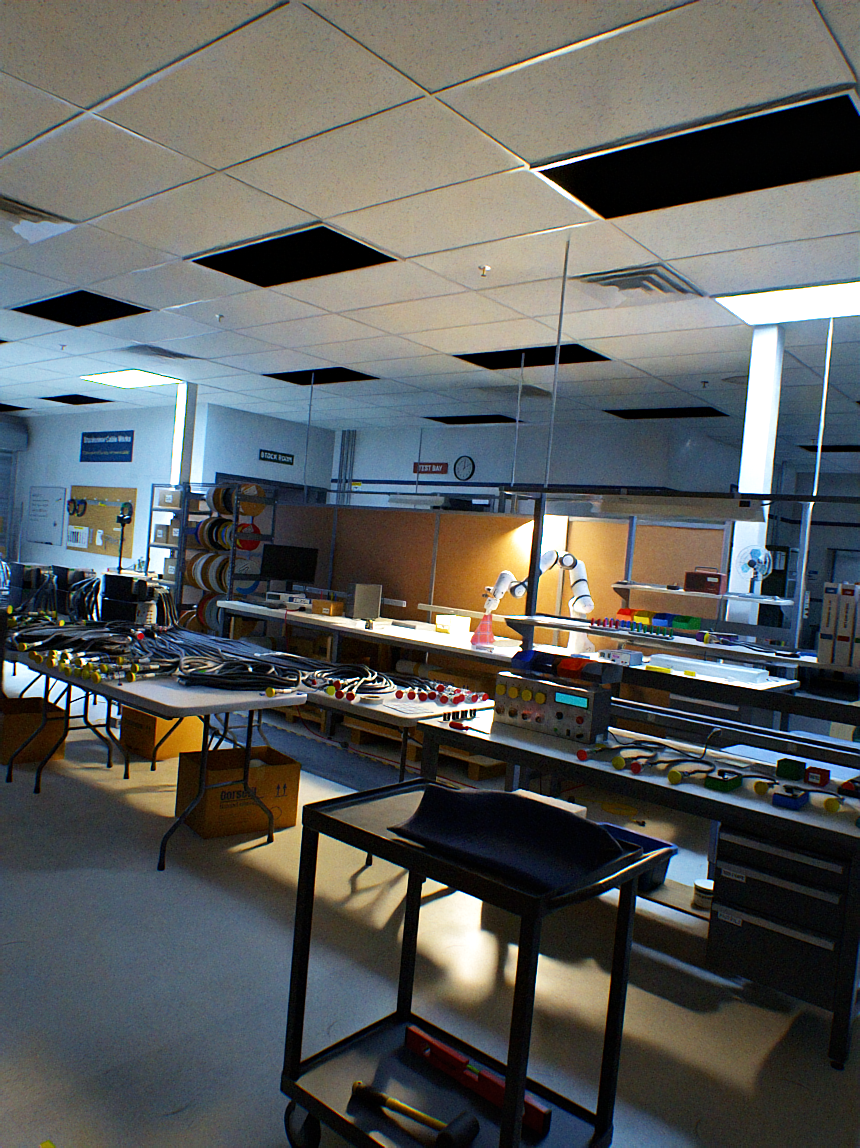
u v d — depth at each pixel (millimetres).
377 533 7364
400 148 3330
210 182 3818
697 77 2654
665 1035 2700
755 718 4650
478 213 3914
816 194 3389
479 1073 2017
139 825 4168
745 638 5231
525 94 2851
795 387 6882
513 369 7118
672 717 3629
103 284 5648
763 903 2739
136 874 3584
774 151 3059
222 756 4497
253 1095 2234
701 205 3601
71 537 12806
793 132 2913
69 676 4072
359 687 4246
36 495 13626
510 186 3591
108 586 6018
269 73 2856
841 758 3189
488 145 3241
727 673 4799
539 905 1569
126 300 5998
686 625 5182
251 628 7890
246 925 3213
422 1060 2130
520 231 4088
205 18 2568
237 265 4975
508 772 4191
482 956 3135
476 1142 1845
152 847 3901
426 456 11232
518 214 3883
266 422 11413
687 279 4536
